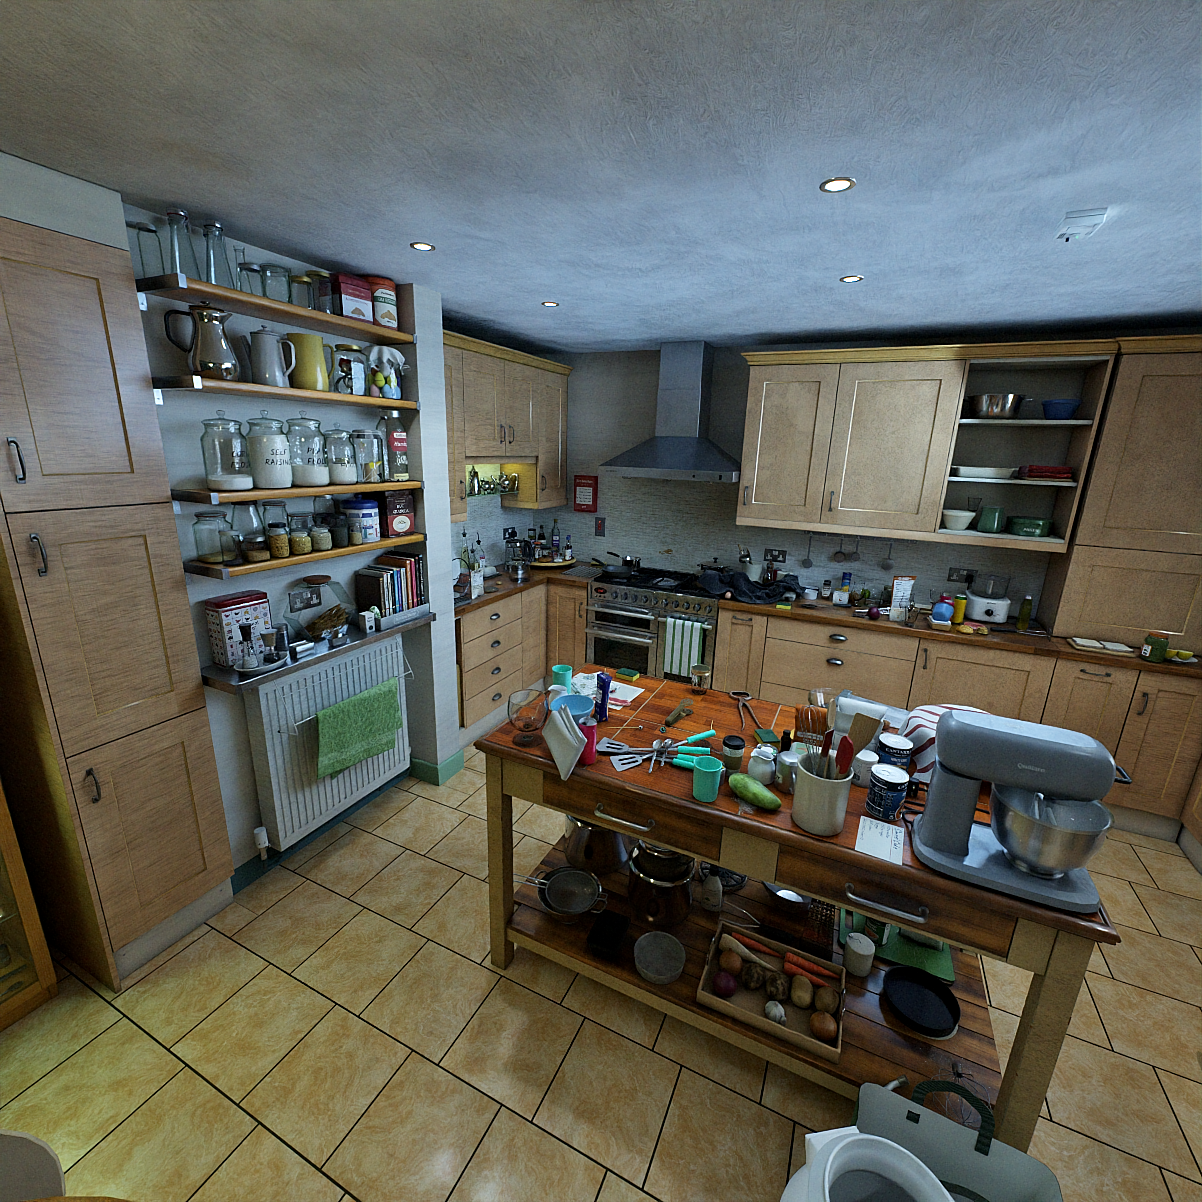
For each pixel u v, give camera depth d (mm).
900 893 1318
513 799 2945
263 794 2276
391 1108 1569
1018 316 2648
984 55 939
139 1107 1554
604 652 4133
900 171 1331
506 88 1067
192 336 1778
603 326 3171
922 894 1296
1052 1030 1236
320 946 2062
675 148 1261
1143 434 2640
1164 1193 1440
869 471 3185
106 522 1660
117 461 1669
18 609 1514
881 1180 1094
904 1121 1345
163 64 1030
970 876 1227
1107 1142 1544
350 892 2309
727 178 1393
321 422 2350
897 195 1455
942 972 1794
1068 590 2890
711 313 2785
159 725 1867
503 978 1960
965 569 3363
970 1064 1540
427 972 1973
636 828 1551
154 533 1776
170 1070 1645
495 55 977
